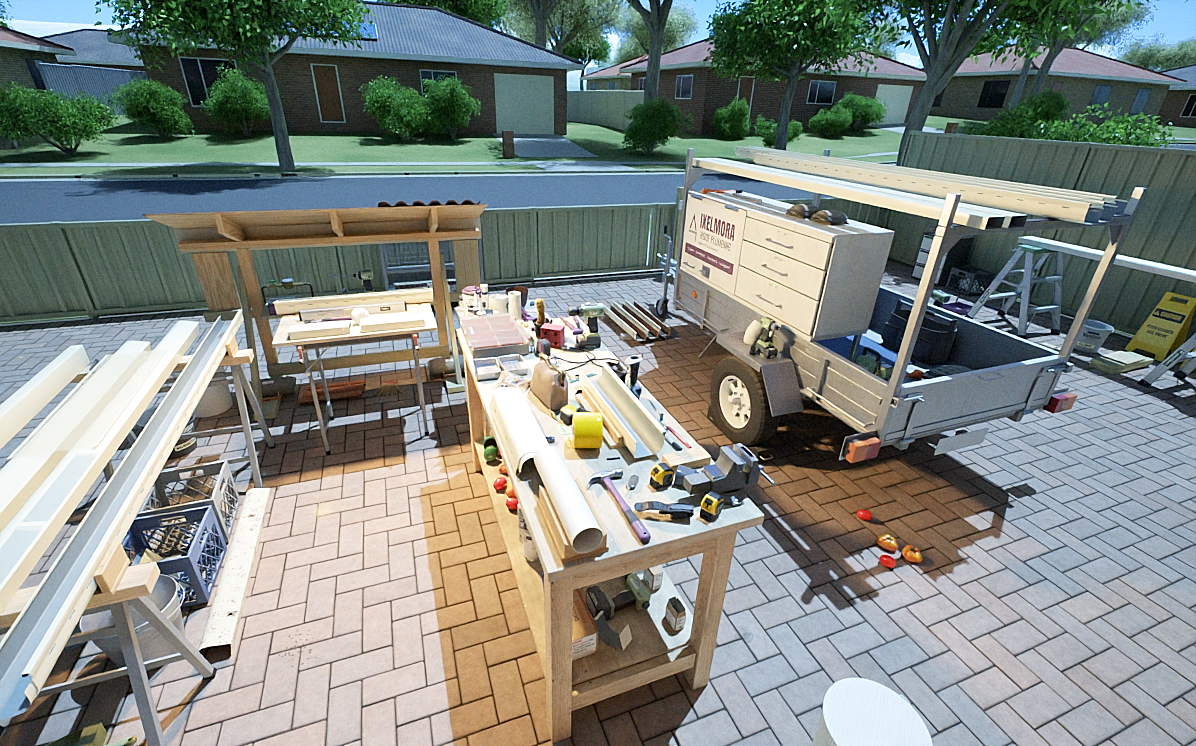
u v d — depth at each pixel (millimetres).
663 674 1972
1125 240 5574
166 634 1775
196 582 2277
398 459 3316
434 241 4039
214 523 2503
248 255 3643
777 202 3670
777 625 2347
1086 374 4761
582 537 1519
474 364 2523
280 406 3825
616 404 2216
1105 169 5629
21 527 1591
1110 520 3035
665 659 1962
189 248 3507
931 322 3656
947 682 2132
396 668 2110
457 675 2095
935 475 3354
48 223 4722
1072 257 6021
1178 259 5217
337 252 5666
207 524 2425
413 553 2646
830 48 17541
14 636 1299
